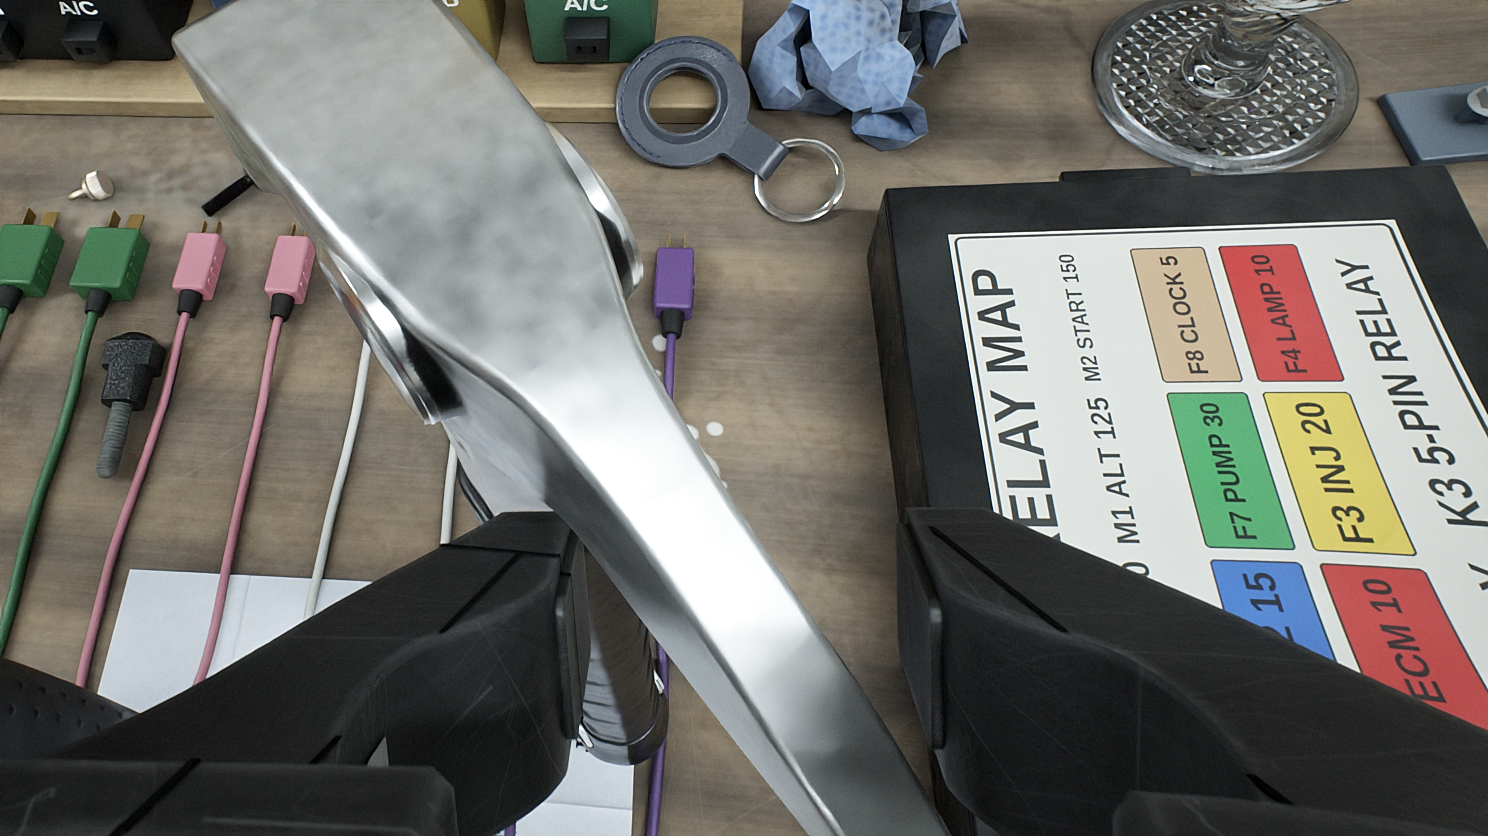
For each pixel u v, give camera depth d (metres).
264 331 0.446
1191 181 0.370
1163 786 0.088
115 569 0.406
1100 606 0.099
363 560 0.395
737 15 0.475
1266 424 0.329
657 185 0.454
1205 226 0.362
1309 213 0.359
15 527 0.420
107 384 0.428
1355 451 0.322
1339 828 0.057
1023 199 0.375
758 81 0.457
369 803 0.063
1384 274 0.346
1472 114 0.409
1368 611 0.303
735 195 0.446
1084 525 0.322
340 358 0.435
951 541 0.114
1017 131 0.442
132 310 0.460
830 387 0.402
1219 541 0.315
